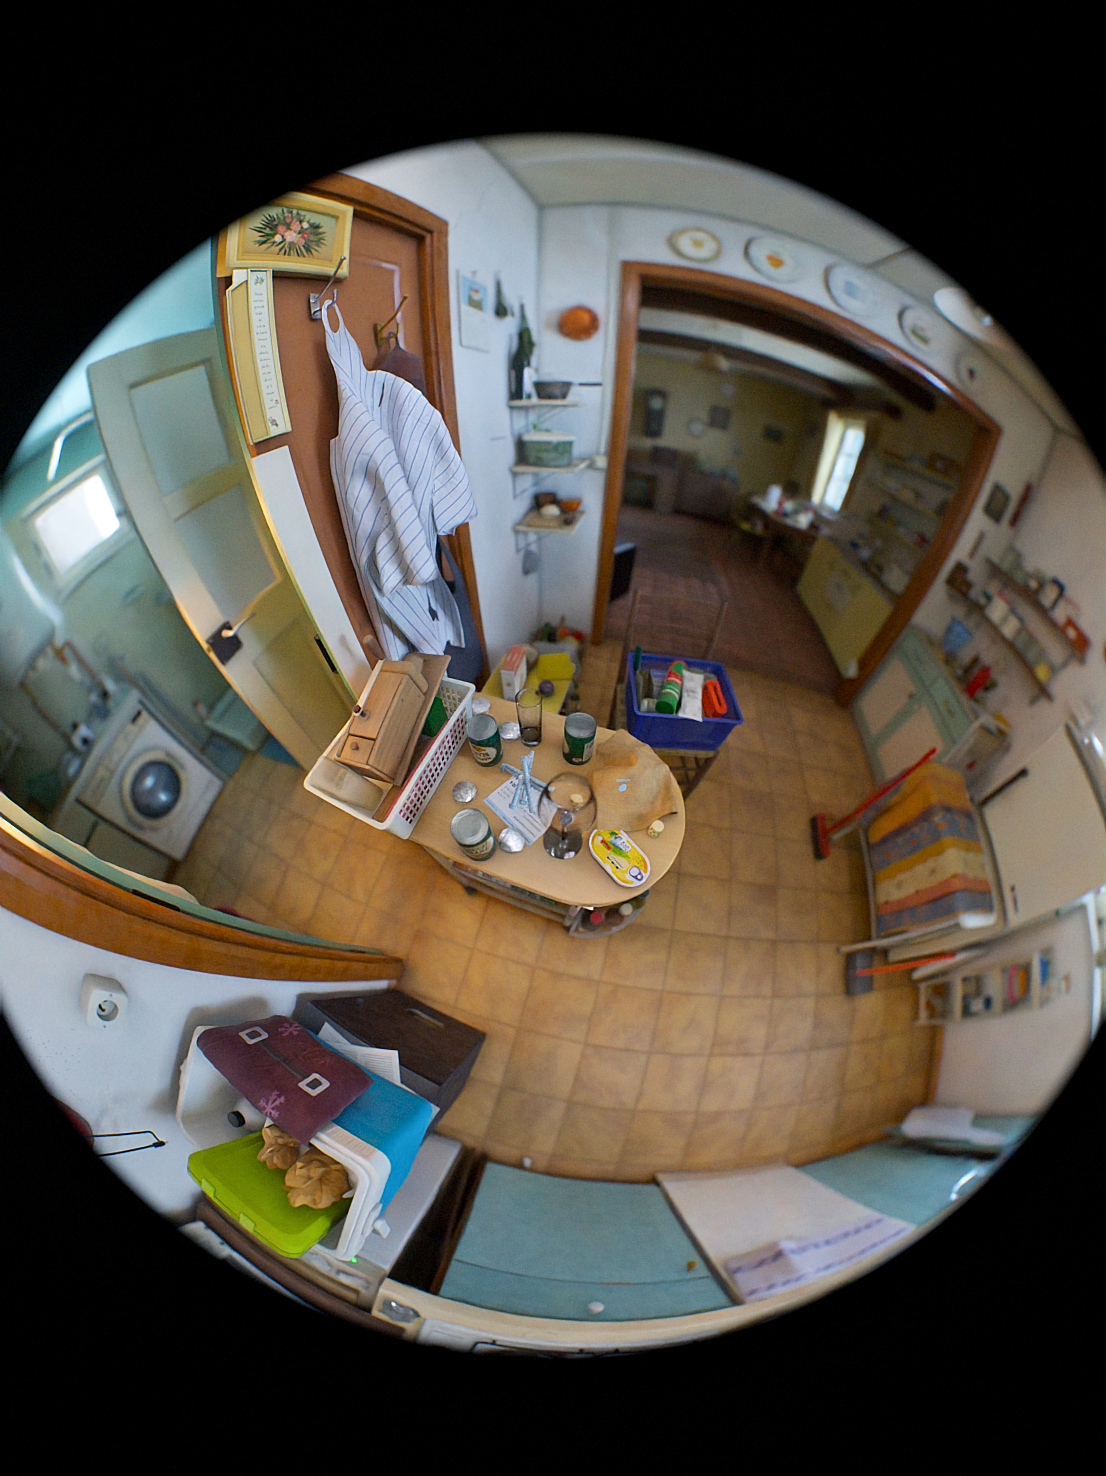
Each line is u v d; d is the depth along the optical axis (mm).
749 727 1873
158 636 1176
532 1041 970
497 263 368
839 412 1913
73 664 559
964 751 872
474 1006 1043
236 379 159
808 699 2048
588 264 479
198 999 281
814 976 1035
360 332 288
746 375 2502
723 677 1175
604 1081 869
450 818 710
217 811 1437
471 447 819
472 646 1146
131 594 866
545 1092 843
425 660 797
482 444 869
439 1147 602
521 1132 733
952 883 582
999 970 410
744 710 1955
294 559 447
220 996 332
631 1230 286
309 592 509
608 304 645
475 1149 671
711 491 3944
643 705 1053
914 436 1033
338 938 1147
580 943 1206
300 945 598
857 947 966
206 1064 213
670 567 3122
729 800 1585
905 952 871
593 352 864
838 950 1074
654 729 1114
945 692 1053
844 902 1221
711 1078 837
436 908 1270
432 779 715
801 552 2860
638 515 4260
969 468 506
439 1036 751
